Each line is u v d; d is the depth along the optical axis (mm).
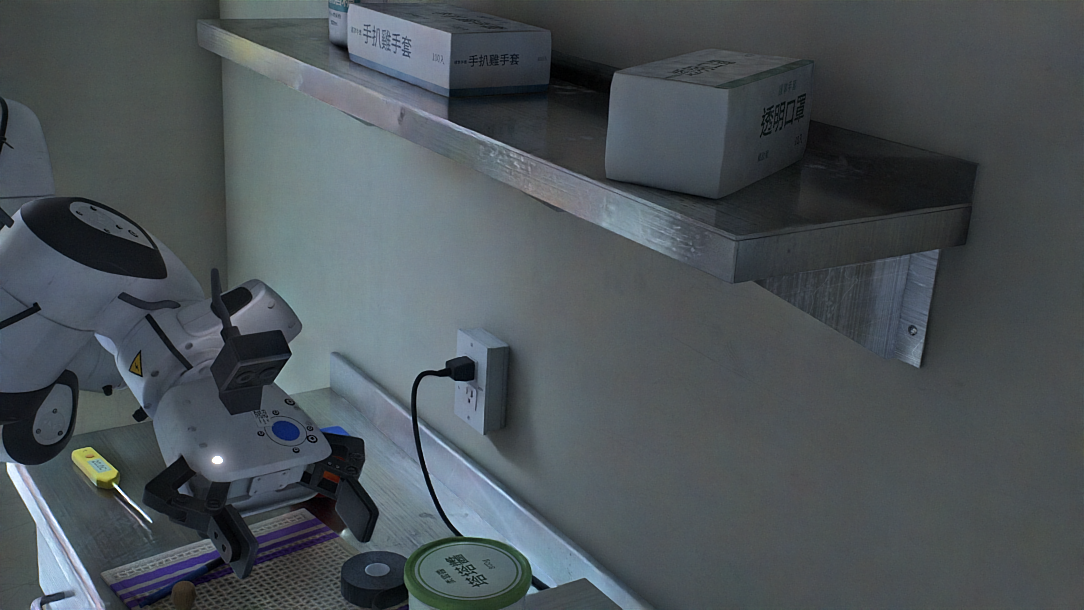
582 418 1495
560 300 1502
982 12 969
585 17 1388
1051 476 971
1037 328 963
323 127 2012
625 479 1437
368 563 1518
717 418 1287
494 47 1302
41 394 975
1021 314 973
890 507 1108
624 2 1327
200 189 2402
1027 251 962
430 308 1786
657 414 1370
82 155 2270
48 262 922
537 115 1232
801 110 1074
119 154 2304
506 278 1600
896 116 1047
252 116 2261
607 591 1458
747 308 1227
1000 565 1021
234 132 2347
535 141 1120
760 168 1019
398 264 1853
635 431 1409
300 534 1622
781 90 1020
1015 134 958
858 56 1073
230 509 860
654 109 963
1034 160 947
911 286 1050
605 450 1463
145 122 2311
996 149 972
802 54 1125
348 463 937
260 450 907
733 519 1287
